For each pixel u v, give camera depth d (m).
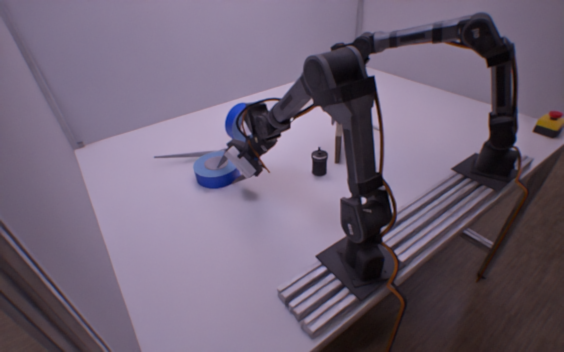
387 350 0.711
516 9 1.149
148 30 1.150
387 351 0.715
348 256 0.646
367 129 0.508
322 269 0.665
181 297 0.659
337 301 0.606
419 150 1.078
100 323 0.386
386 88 1.539
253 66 1.479
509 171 0.861
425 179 0.947
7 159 0.327
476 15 0.732
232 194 0.927
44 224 0.349
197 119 1.345
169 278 0.699
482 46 0.719
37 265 0.208
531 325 1.460
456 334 1.441
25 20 0.944
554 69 1.127
